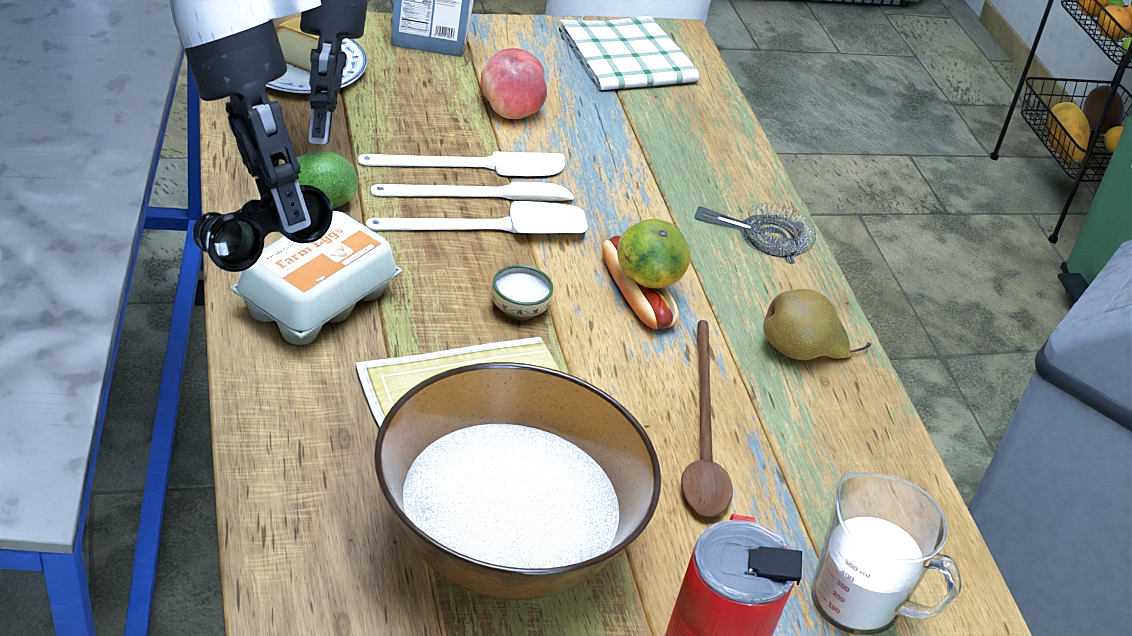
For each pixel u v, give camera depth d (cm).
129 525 221.0
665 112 192.8
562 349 153.7
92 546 216.5
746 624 114.4
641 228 156.5
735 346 157.9
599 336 155.8
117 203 161.6
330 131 164.9
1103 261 299.0
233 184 166.4
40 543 123.2
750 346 158.3
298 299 142.6
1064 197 340.6
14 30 186.9
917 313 295.5
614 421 131.0
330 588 124.2
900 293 299.6
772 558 115.7
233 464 133.4
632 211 174.3
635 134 188.0
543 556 122.6
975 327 294.7
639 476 127.2
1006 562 207.8
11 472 128.6
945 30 399.3
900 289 300.8
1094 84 356.5
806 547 136.7
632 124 189.5
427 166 174.5
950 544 139.6
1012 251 318.7
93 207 160.3
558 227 167.2
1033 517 201.0
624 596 128.8
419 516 124.4
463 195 170.5
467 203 170.3
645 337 156.8
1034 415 193.4
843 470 145.5
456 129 182.0
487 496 126.6
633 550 133.2
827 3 399.1
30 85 177.3
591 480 130.3
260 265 145.2
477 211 169.4
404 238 163.4
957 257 313.2
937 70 379.4
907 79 372.5
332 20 158.8
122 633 205.0
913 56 383.6
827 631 129.0
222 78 109.3
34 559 124.9
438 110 184.7
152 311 259.9
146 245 273.9
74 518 125.9
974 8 412.9
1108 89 330.1
